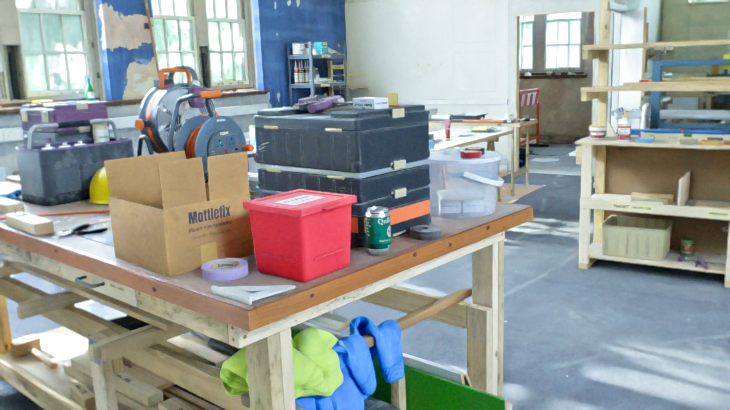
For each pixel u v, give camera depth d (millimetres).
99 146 2767
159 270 1679
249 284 1569
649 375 3078
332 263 1628
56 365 2891
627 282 4378
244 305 1428
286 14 8872
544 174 8705
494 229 2136
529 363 3253
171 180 1629
